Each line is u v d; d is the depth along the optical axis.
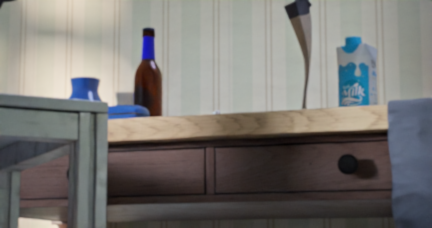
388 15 2.213
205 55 2.334
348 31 2.235
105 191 1.243
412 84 2.170
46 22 2.483
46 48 2.471
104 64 2.413
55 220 2.208
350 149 1.590
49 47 2.469
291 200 1.608
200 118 1.638
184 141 1.683
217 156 1.658
